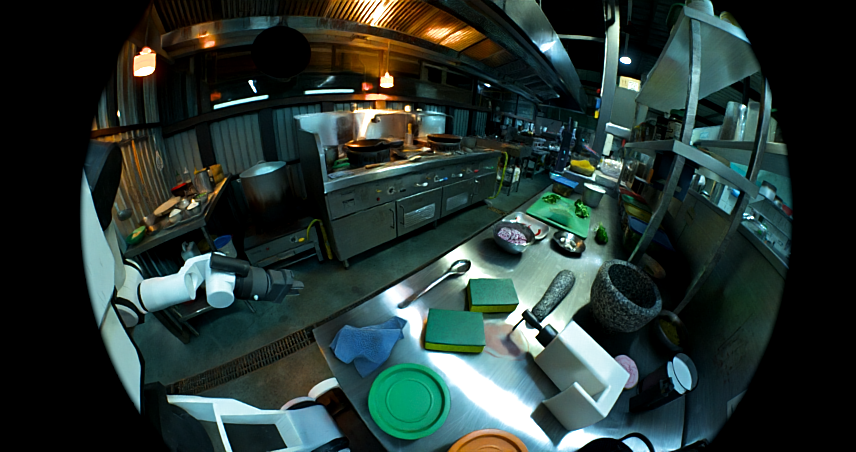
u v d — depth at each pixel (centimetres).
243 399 47.2
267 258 115.8
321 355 87.7
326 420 28.1
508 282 40.0
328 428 26.0
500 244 52.5
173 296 16.0
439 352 29.0
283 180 125.7
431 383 19.7
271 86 261.9
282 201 127.3
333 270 150.6
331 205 120.8
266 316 98.9
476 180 232.3
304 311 111.4
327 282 138.4
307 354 85.7
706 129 142.9
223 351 64.3
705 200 29.0
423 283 43.1
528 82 379.1
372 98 215.0
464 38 201.2
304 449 16.9
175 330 45.8
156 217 50.6
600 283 30.0
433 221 215.6
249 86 229.3
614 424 12.9
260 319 95.3
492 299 36.2
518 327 33.5
